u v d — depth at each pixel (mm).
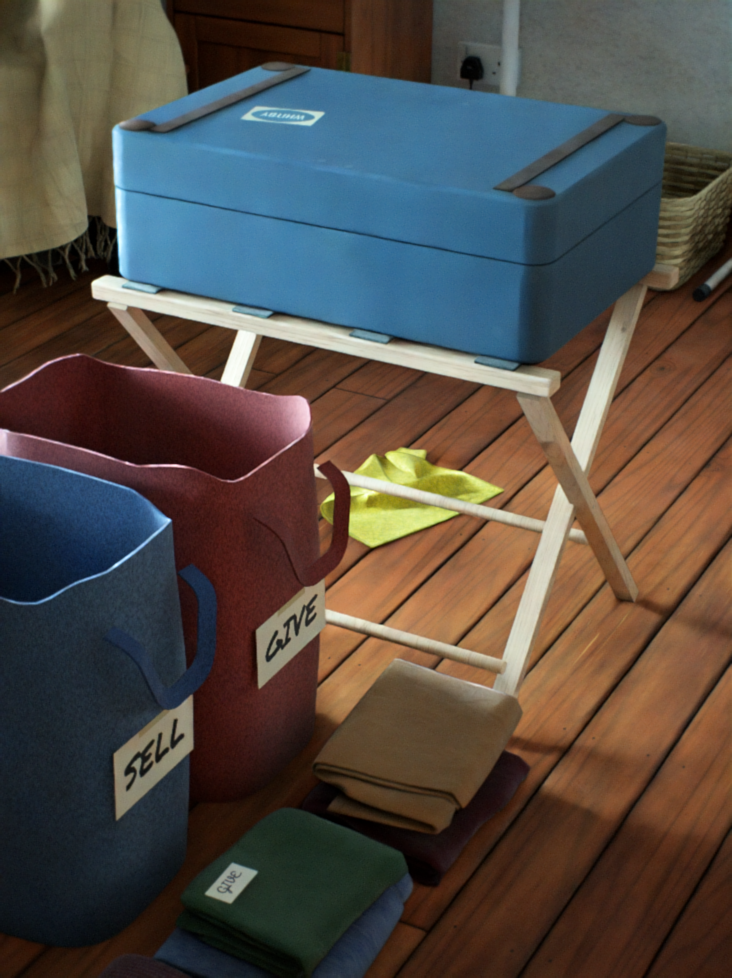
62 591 1729
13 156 3456
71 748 1800
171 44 3440
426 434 3055
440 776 2028
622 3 3894
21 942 1929
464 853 2068
